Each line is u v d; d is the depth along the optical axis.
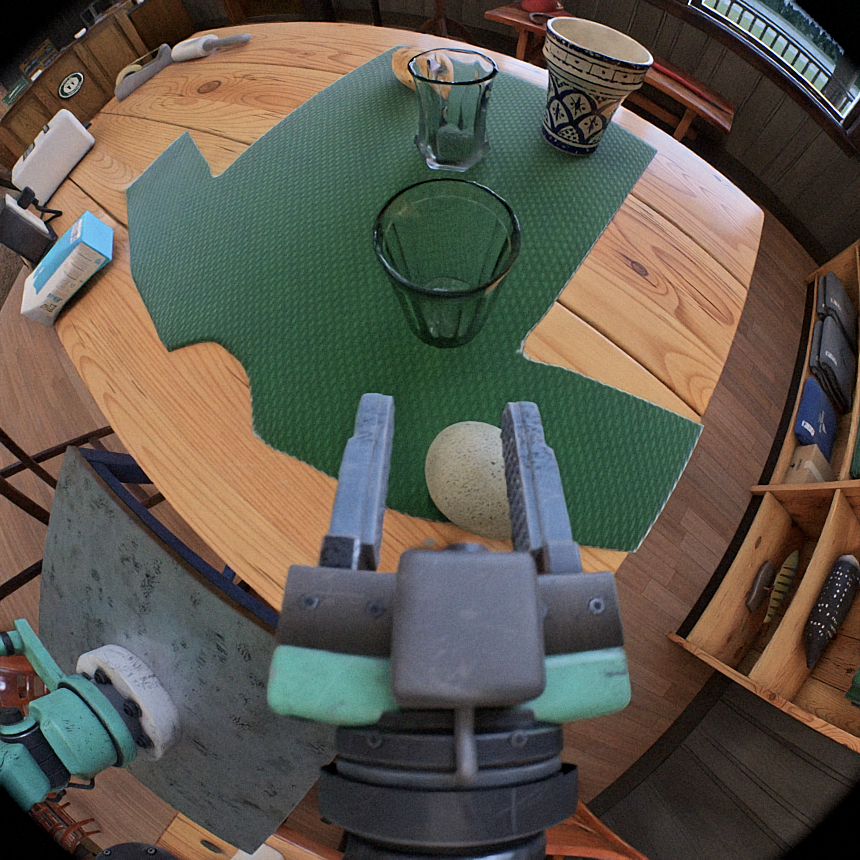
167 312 0.292
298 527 0.265
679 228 0.288
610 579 0.084
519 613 0.062
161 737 0.233
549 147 0.300
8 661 0.332
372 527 0.101
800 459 0.908
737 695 0.787
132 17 1.005
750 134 0.949
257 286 0.290
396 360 0.276
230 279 0.293
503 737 0.054
